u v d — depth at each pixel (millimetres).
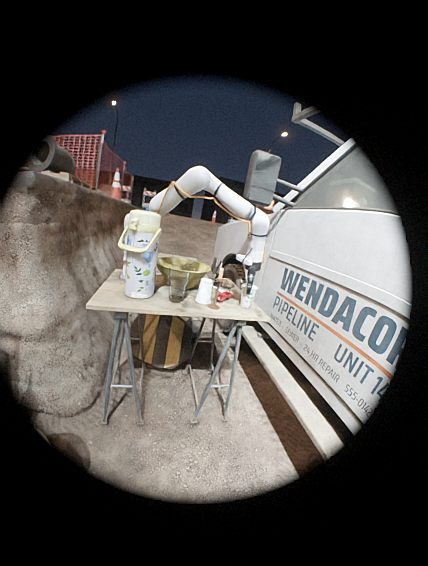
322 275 898
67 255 1434
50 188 1121
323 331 864
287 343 1120
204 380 1469
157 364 1383
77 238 1648
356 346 688
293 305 1092
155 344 1403
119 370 1394
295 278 1097
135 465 815
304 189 1135
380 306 611
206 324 2314
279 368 1141
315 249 962
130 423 1031
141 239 726
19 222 946
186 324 1447
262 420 1193
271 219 1406
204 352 1801
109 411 1072
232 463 904
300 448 1007
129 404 1151
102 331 1576
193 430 1064
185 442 986
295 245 1120
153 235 743
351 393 668
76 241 1609
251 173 1092
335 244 838
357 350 681
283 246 1234
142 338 1312
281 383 1017
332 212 860
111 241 2721
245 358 1817
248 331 1522
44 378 985
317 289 928
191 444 980
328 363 809
